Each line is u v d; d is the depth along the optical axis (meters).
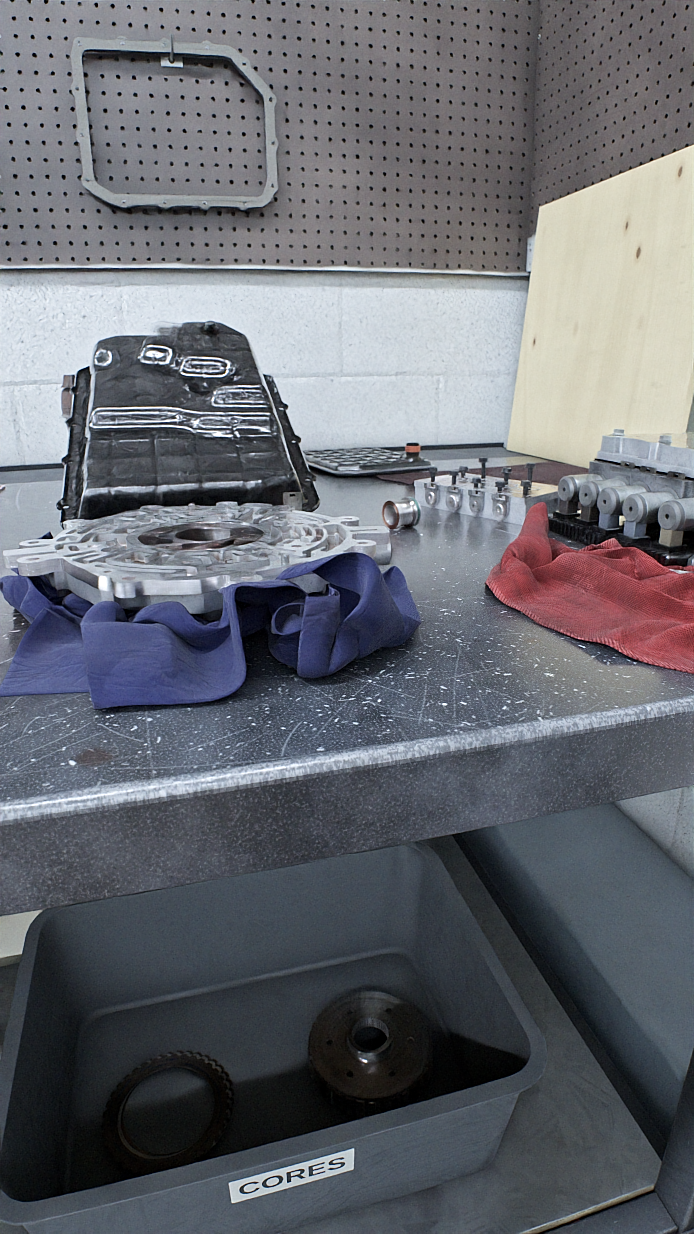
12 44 1.025
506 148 1.270
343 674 0.393
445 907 0.908
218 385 0.873
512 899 1.181
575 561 0.505
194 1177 0.574
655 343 0.974
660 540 0.588
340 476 1.090
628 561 0.544
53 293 1.173
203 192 1.165
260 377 0.851
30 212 1.108
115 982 0.928
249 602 0.397
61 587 0.488
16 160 1.078
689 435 0.724
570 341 1.178
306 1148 0.598
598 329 1.102
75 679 0.387
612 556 0.548
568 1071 0.845
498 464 1.202
